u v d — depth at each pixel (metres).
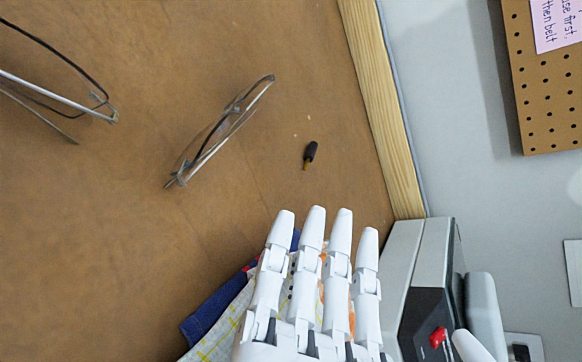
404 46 0.522
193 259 0.196
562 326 0.569
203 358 0.171
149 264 0.171
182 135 0.204
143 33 0.191
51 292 0.132
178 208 0.193
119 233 0.160
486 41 0.468
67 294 0.137
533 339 0.598
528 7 0.415
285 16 0.356
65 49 0.152
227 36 0.260
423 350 0.319
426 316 0.329
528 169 0.503
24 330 0.123
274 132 0.298
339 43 0.502
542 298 0.568
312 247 0.173
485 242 0.578
